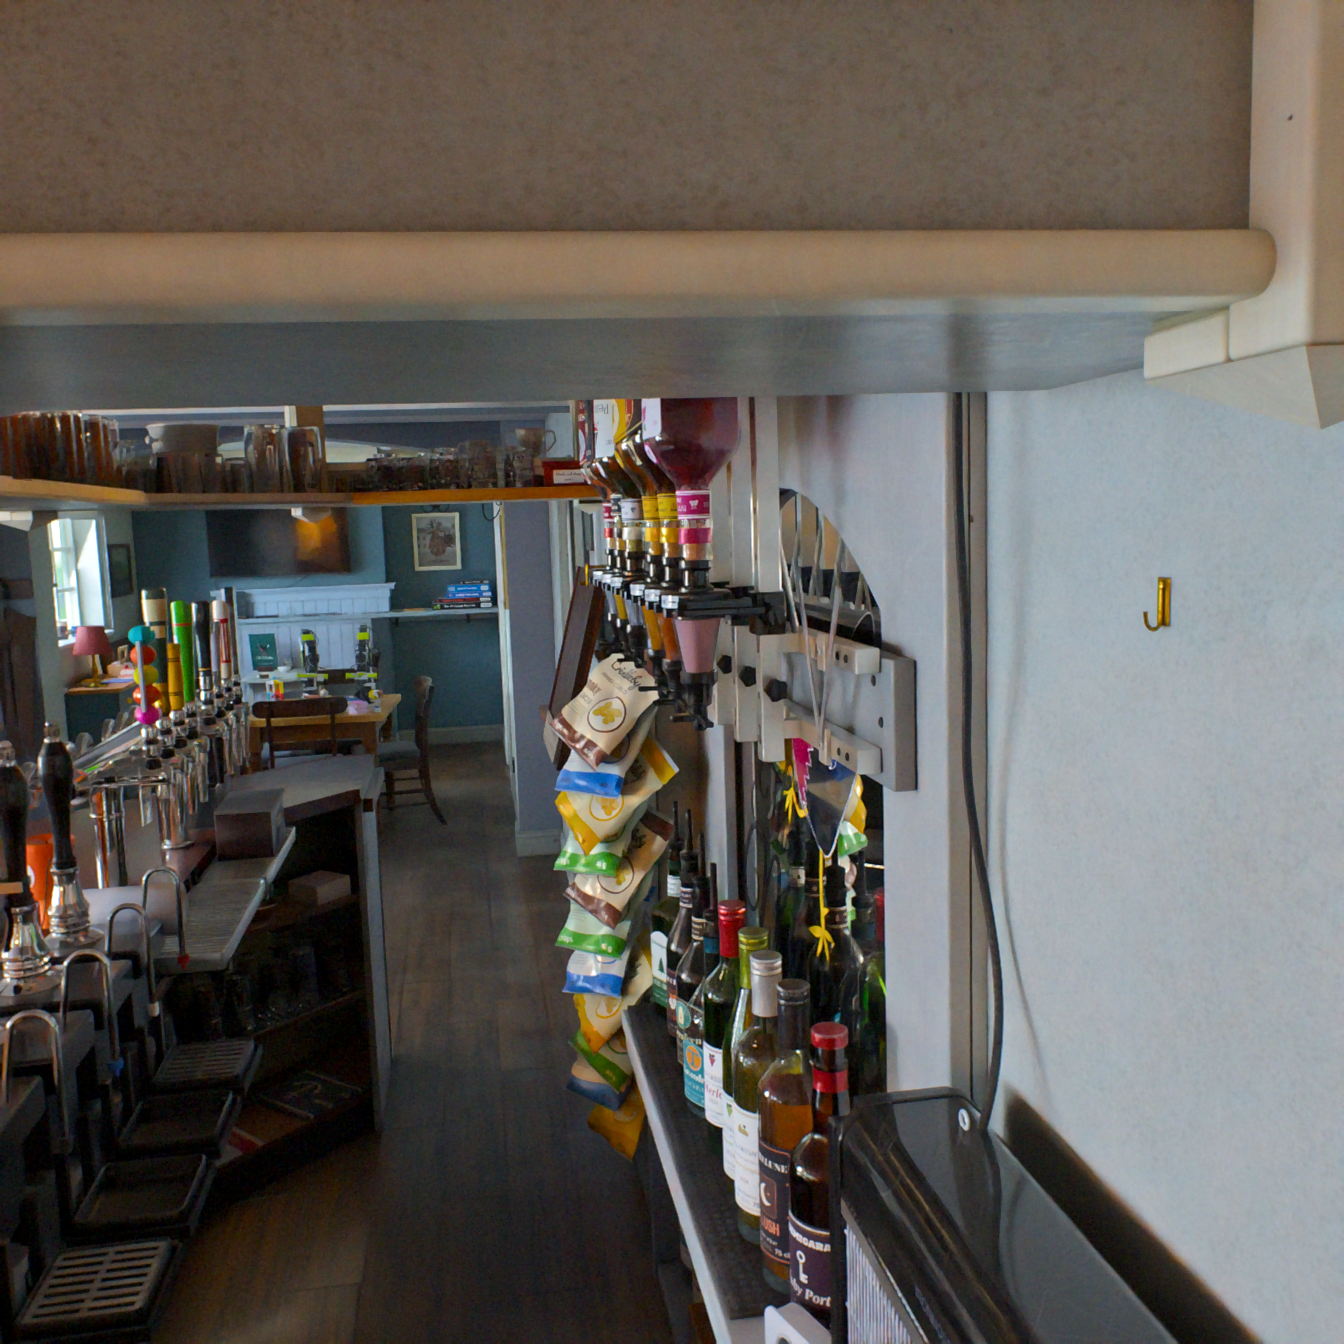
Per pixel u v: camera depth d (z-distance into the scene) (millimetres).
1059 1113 852
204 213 404
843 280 420
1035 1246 720
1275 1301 624
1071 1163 838
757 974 1241
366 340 502
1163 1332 642
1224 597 635
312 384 645
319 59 404
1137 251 431
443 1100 3914
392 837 7277
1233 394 497
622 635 1682
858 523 1121
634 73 418
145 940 1955
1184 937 688
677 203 424
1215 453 637
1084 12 436
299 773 3843
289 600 9734
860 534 1117
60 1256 1622
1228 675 636
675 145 422
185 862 2840
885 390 781
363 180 410
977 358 631
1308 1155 593
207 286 393
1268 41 437
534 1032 4414
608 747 1848
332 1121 3617
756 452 1149
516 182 416
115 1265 1597
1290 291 432
